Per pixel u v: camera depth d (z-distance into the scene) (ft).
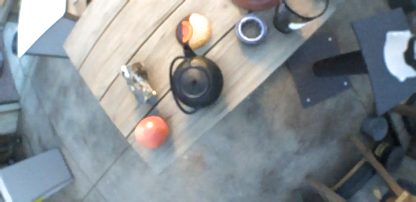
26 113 5.772
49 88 5.190
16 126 6.123
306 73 3.703
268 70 1.307
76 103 4.966
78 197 5.647
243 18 1.228
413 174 2.324
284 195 4.192
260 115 4.054
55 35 1.824
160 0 1.372
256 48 1.301
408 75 1.133
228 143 4.265
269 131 4.063
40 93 5.351
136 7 1.416
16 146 6.482
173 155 1.528
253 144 4.166
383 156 3.074
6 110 4.950
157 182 4.763
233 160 4.299
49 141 5.557
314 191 4.036
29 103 5.622
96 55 1.546
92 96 4.798
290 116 3.935
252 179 4.281
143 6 1.404
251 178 4.282
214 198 4.529
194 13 1.342
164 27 1.398
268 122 4.042
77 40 1.573
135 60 1.478
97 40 1.535
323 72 3.200
